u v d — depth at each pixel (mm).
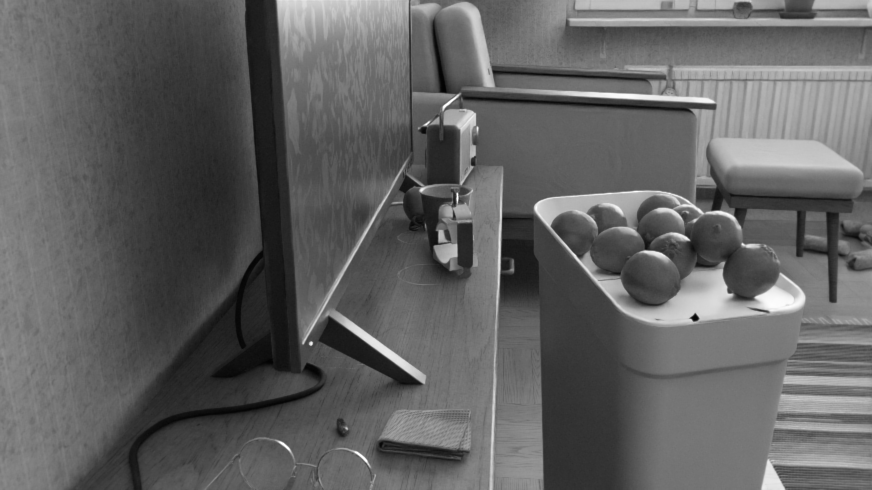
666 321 896
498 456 1520
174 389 850
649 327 897
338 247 903
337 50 876
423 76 2081
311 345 769
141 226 850
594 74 2590
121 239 806
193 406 816
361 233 1048
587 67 2913
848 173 2114
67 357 710
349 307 1064
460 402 821
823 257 2609
